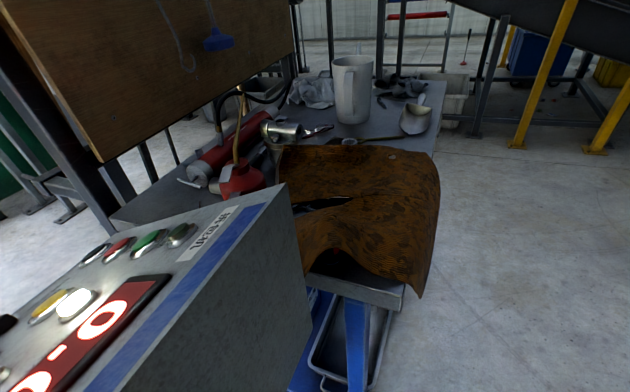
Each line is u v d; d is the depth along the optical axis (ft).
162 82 2.186
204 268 0.635
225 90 2.811
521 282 4.489
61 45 1.610
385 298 1.424
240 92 2.237
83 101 1.741
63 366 0.564
